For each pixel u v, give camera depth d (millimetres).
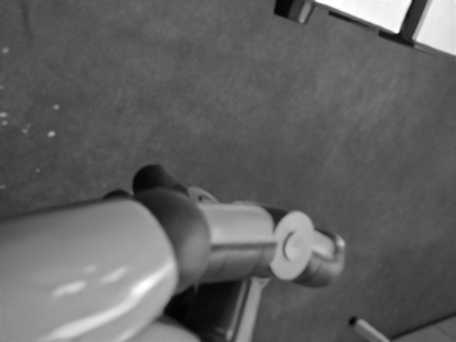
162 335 90
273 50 1436
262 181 1642
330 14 580
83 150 1195
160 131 1310
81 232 82
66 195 1217
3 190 1114
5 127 1060
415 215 2450
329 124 1737
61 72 1085
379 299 2596
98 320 78
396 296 2717
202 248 98
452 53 413
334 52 1600
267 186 1669
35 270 74
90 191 1254
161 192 99
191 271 97
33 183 1151
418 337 3005
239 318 113
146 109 1256
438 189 2489
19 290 72
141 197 98
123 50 1153
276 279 1930
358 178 1994
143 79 1216
